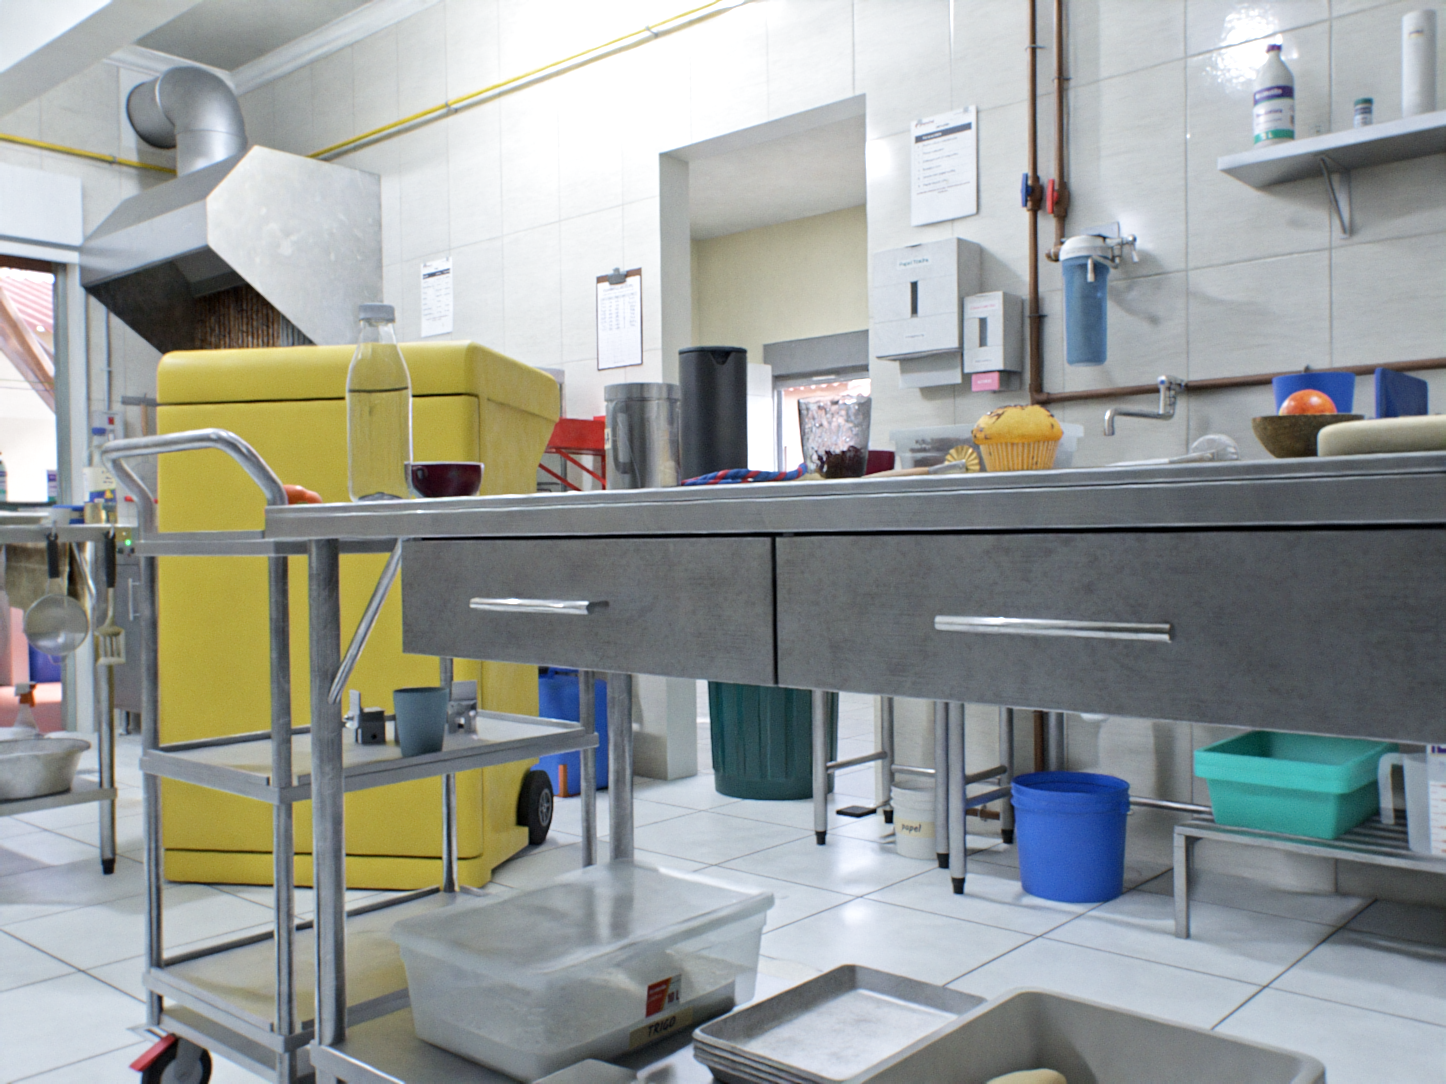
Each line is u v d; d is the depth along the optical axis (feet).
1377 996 7.499
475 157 16.273
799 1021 5.090
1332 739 9.167
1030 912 9.191
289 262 16.615
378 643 9.955
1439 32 9.068
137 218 17.313
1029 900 9.486
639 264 14.366
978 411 11.546
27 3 15.246
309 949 6.558
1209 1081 4.326
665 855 10.950
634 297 14.411
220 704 10.198
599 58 14.729
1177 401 10.342
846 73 12.439
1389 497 2.422
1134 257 10.238
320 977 5.152
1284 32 9.752
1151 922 8.929
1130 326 10.590
